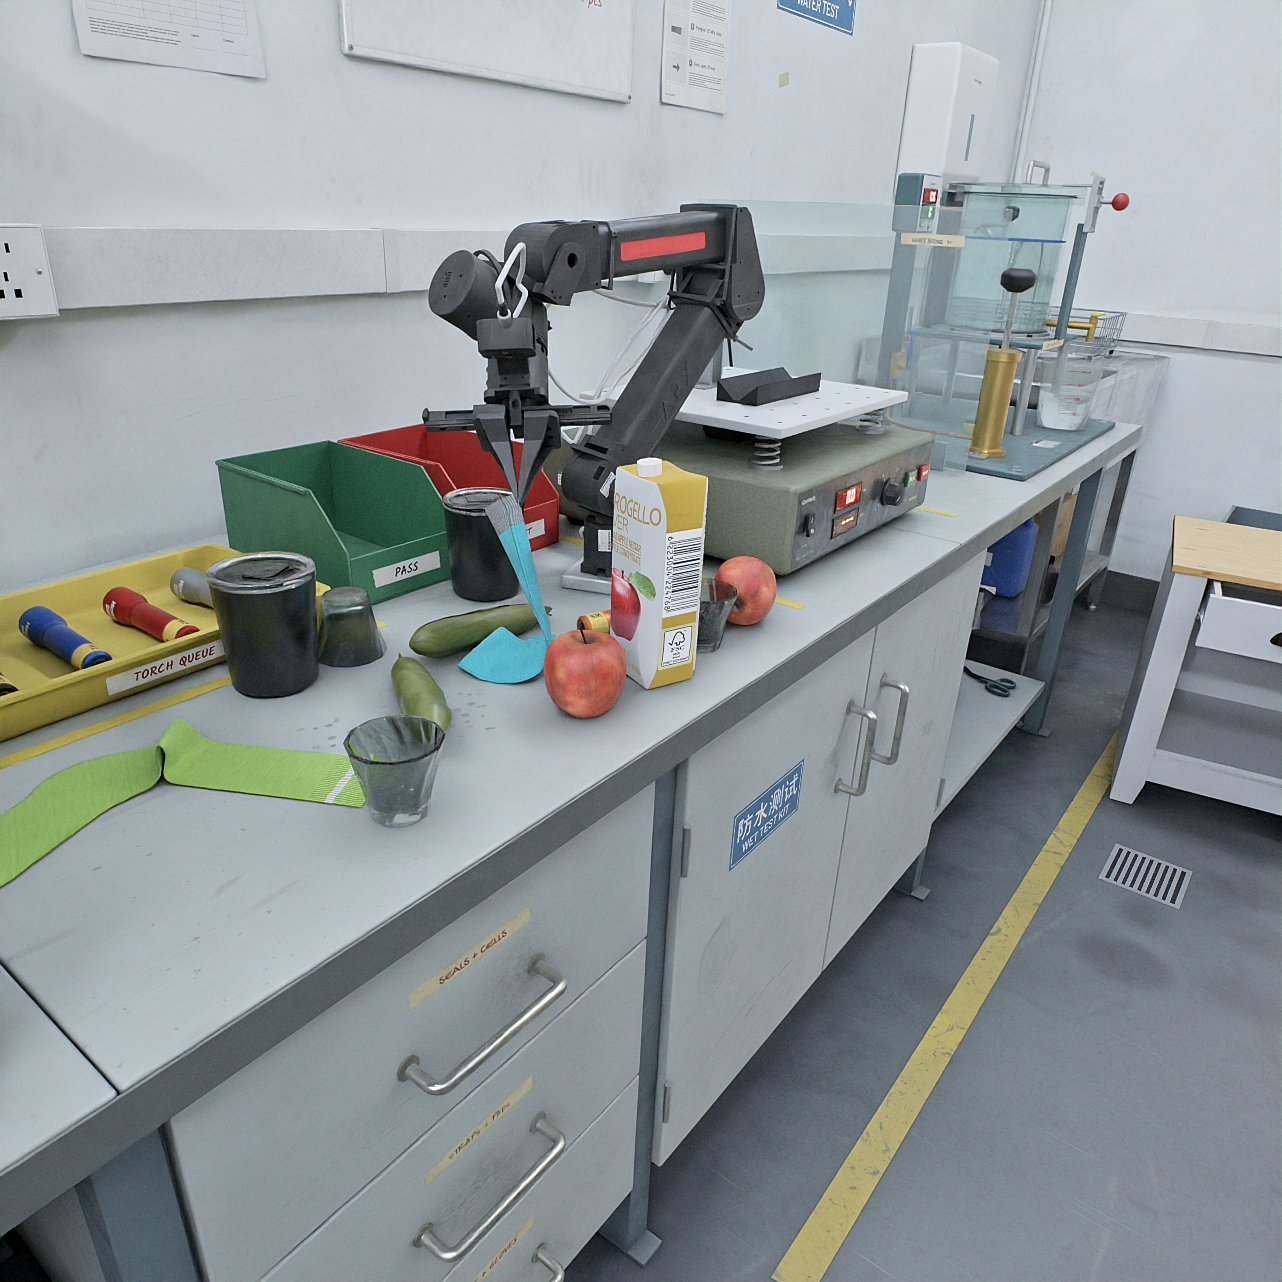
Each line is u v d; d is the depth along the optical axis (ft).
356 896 1.931
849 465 3.785
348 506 3.916
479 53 4.334
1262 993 5.373
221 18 3.444
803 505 3.510
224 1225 1.962
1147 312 9.800
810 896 4.324
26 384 3.286
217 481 3.957
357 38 3.846
